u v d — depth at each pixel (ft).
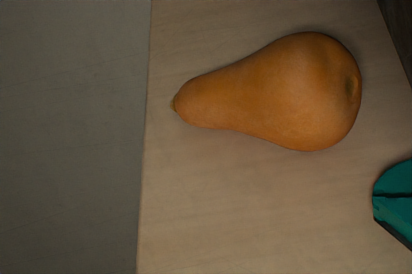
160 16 1.784
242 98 1.261
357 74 1.245
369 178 1.236
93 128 2.791
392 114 1.343
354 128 1.336
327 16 1.628
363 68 1.462
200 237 1.217
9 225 3.194
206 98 1.336
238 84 1.270
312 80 1.171
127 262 3.412
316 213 1.203
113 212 3.151
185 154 1.382
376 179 1.231
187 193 1.302
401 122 1.322
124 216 3.172
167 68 1.610
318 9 1.657
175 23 1.745
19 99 2.677
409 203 1.093
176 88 1.547
